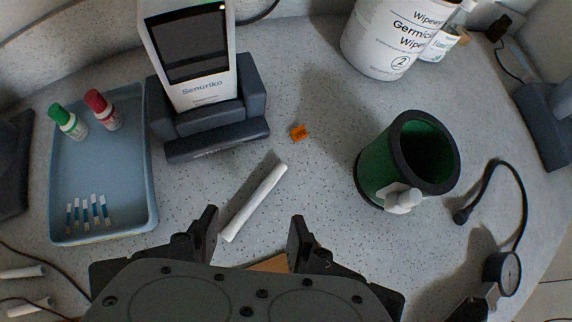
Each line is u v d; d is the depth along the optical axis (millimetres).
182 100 188
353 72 296
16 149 178
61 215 178
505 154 300
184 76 162
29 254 157
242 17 296
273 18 316
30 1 129
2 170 160
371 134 265
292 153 243
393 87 299
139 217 195
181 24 119
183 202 210
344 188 237
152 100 184
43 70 205
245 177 227
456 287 213
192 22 121
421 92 306
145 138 206
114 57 258
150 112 180
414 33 210
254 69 209
